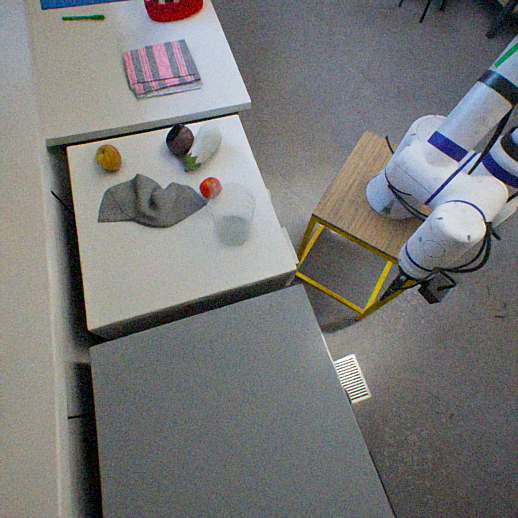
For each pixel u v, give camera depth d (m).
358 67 2.473
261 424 0.720
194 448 0.698
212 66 1.179
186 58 1.154
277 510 0.662
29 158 0.377
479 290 1.783
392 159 1.010
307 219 1.926
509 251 1.886
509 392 1.580
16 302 0.310
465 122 0.669
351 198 1.150
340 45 2.565
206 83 1.144
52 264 0.333
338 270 1.800
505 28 2.693
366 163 1.216
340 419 0.731
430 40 2.617
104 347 0.774
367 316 1.700
